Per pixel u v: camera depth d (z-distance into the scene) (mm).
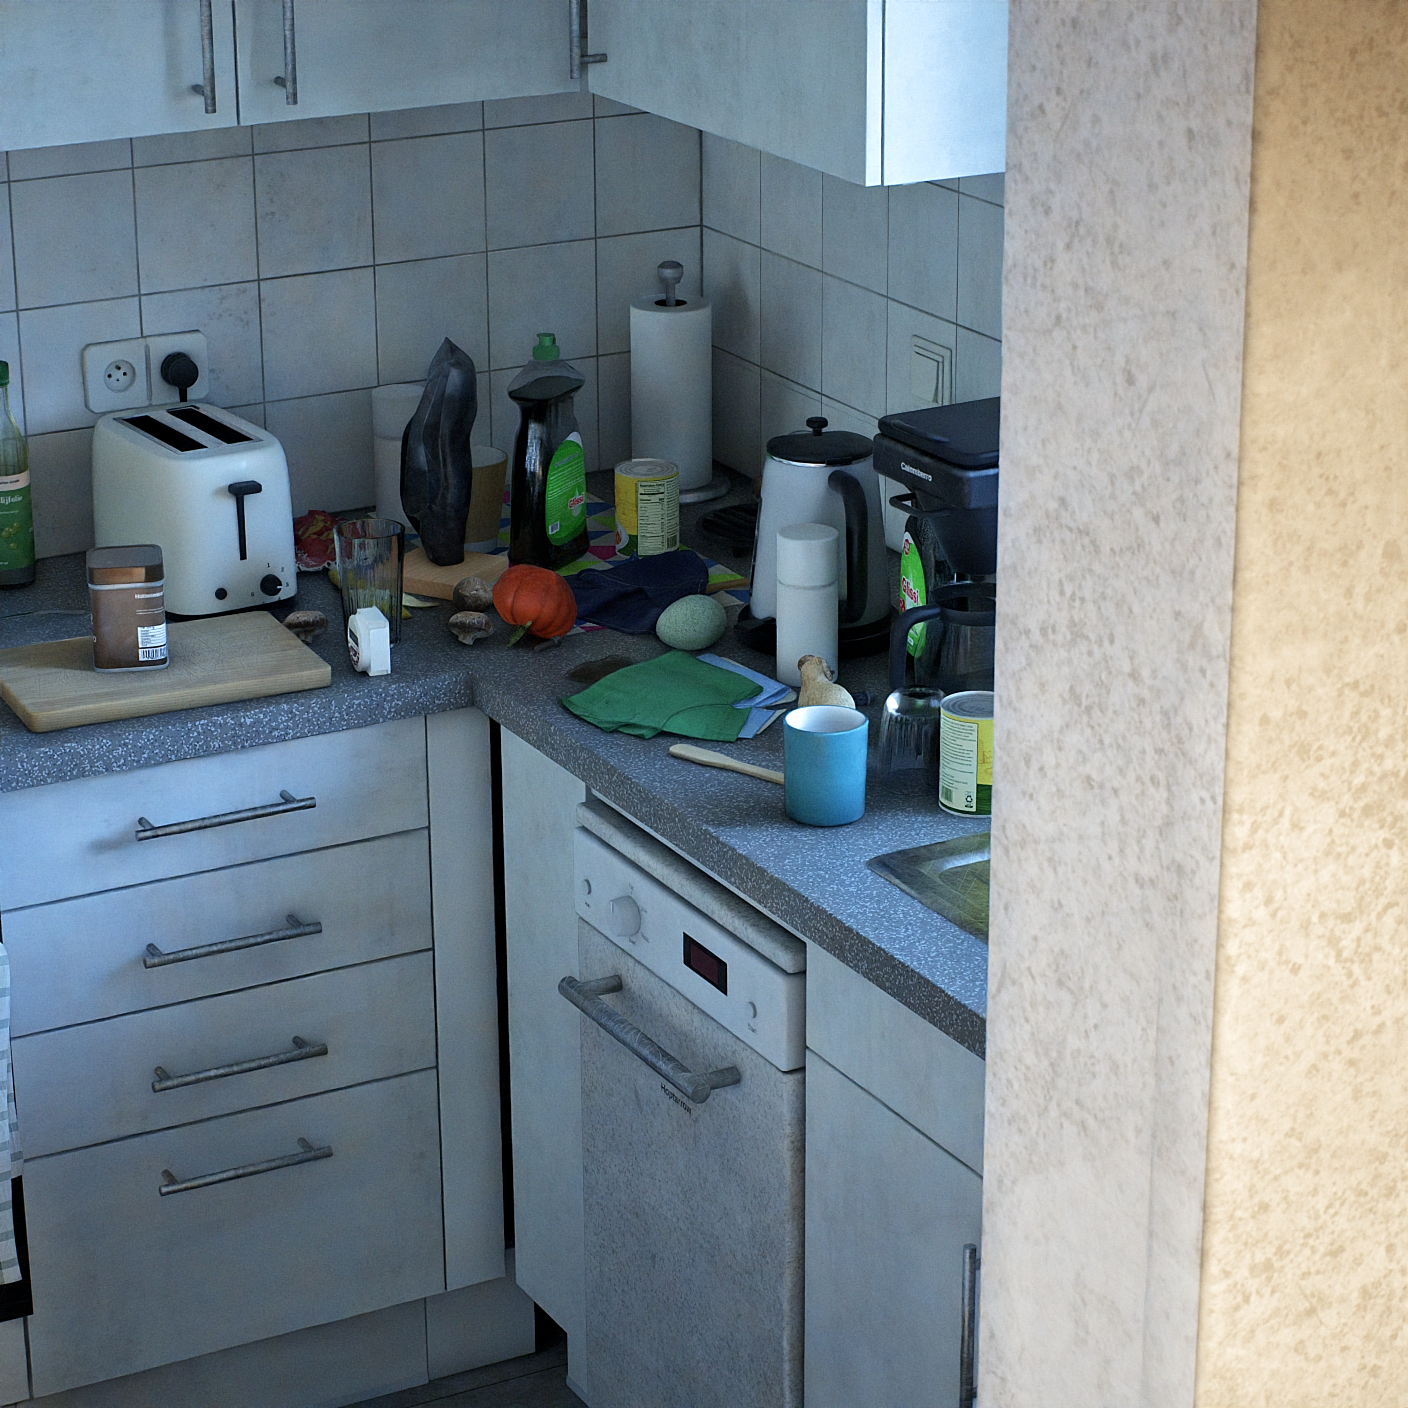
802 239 4343
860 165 3554
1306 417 963
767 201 4403
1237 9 927
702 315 4416
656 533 4233
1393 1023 1047
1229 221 946
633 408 4470
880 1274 3370
